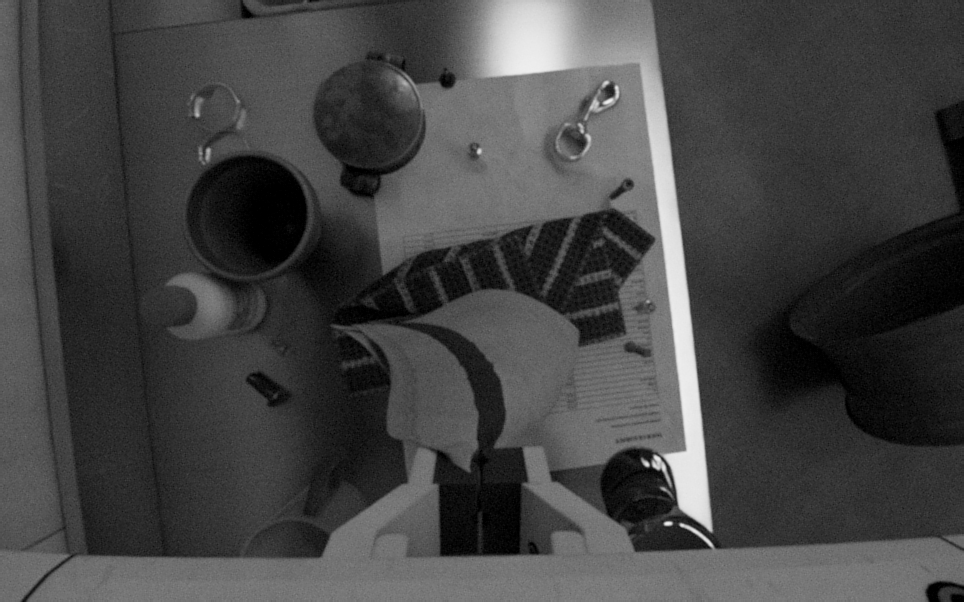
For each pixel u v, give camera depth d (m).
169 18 0.523
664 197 0.539
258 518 0.518
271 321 0.522
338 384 0.524
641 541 0.361
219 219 0.460
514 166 0.533
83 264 0.451
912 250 1.369
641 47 0.541
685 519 0.365
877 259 1.418
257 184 0.475
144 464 0.500
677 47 1.461
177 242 0.520
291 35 0.528
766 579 0.067
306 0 0.708
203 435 0.518
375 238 0.527
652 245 0.537
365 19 0.531
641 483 0.442
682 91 1.459
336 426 0.523
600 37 0.539
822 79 1.475
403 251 0.528
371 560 0.071
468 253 0.508
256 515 0.518
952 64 1.492
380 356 0.281
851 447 1.461
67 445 0.416
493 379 0.181
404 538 0.086
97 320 0.461
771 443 1.452
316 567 0.069
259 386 0.508
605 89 0.538
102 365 0.461
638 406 0.534
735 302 1.455
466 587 0.066
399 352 0.239
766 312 1.458
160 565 0.069
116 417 0.470
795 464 1.454
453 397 0.149
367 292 0.520
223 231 0.463
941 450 1.471
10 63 0.413
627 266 0.533
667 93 1.458
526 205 0.533
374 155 0.490
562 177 0.535
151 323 0.391
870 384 1.142
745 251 1.458
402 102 0.490
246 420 0.520
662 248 0.538
